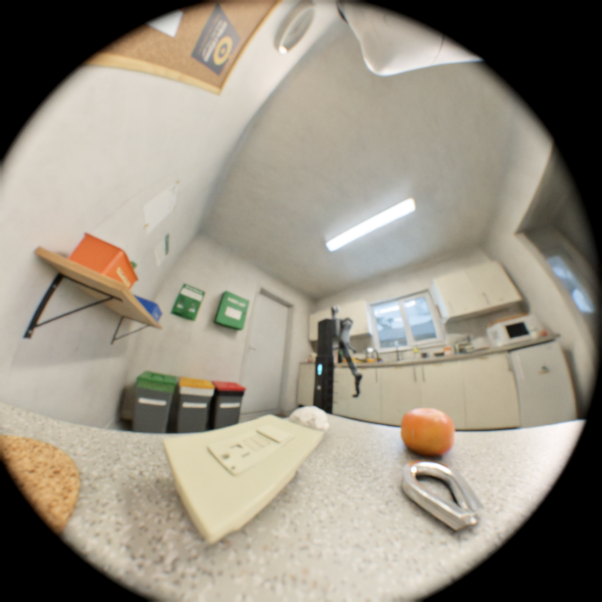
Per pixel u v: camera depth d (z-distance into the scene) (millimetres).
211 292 1547
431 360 930
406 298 1796
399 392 1070
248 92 239
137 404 559
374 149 607
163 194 409
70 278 130
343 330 1237
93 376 296
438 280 1217
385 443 102
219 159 654
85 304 226
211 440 65
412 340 1548
